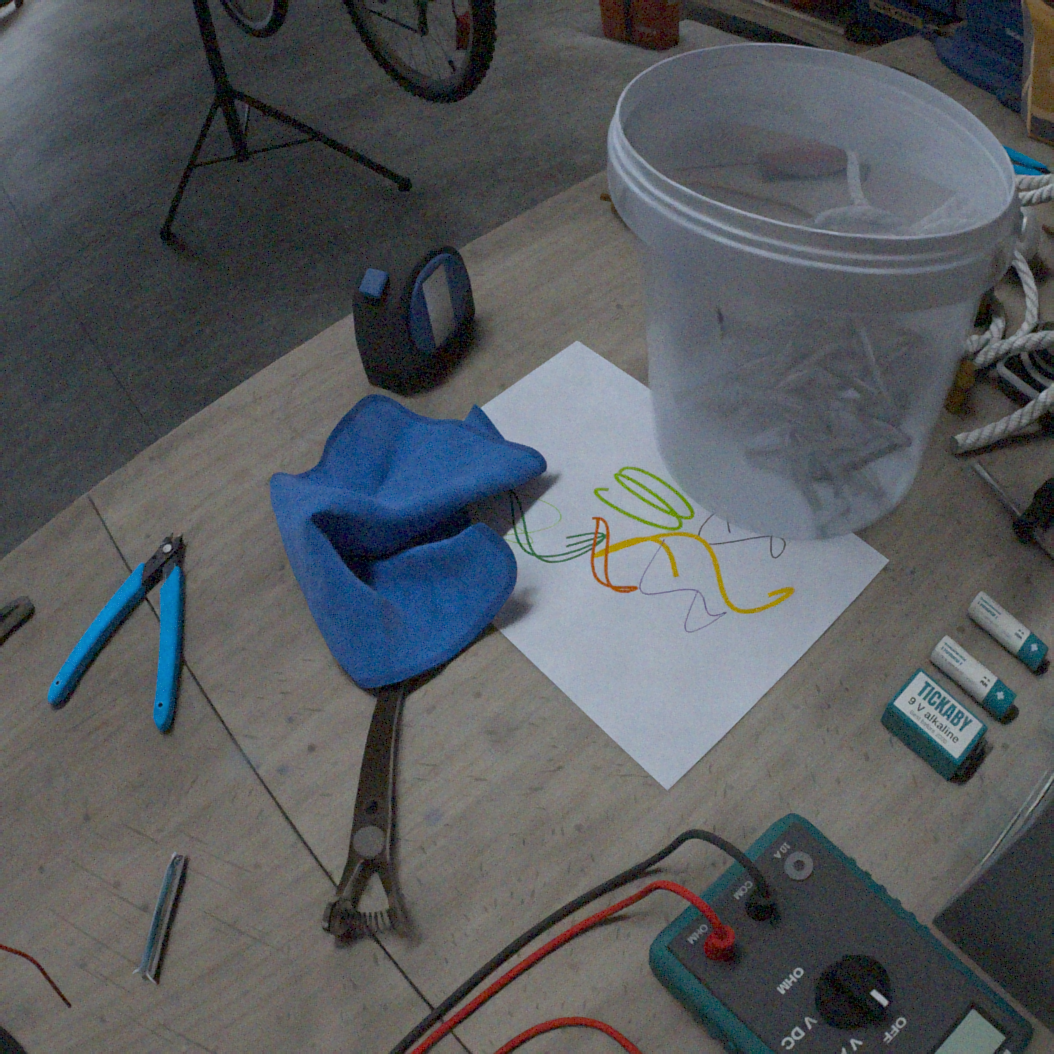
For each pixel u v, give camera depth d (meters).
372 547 0.456
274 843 0.396
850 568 0.449
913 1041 0.277
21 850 0.399
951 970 0.291
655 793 0.393
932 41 0.850
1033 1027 0.290
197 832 0.402
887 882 0.353
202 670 0.457
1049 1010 0.279
